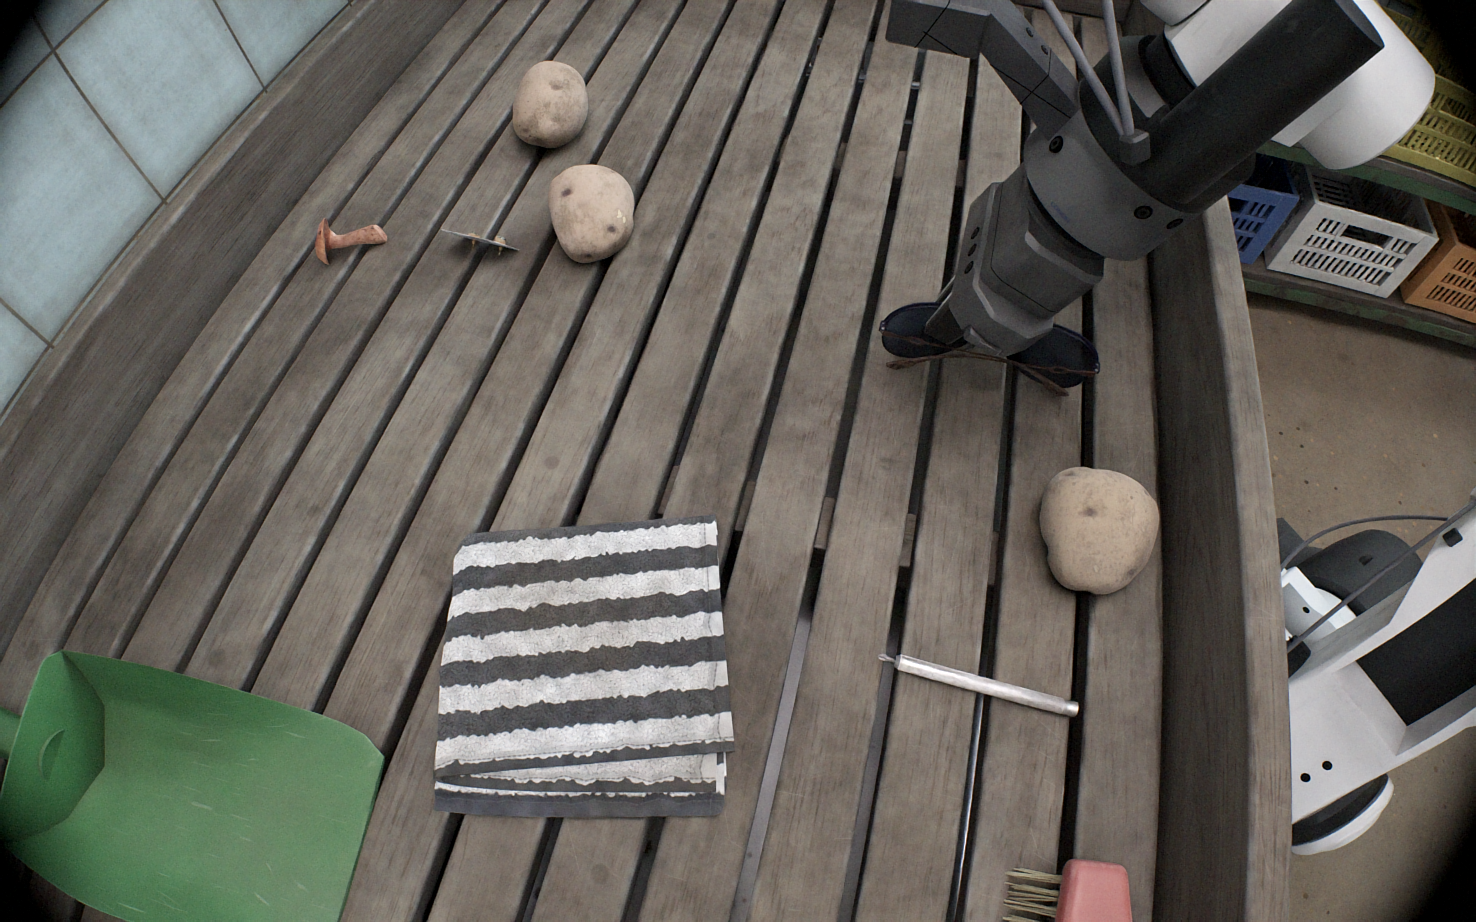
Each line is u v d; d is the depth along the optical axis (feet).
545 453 1.611
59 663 1.179
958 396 1.638
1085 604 1.416
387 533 1.530
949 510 1.500
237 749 1.260
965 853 1.227
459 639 1.348
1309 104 0.757
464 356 1.758
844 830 1.213
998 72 1.025
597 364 1.727
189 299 1.811
